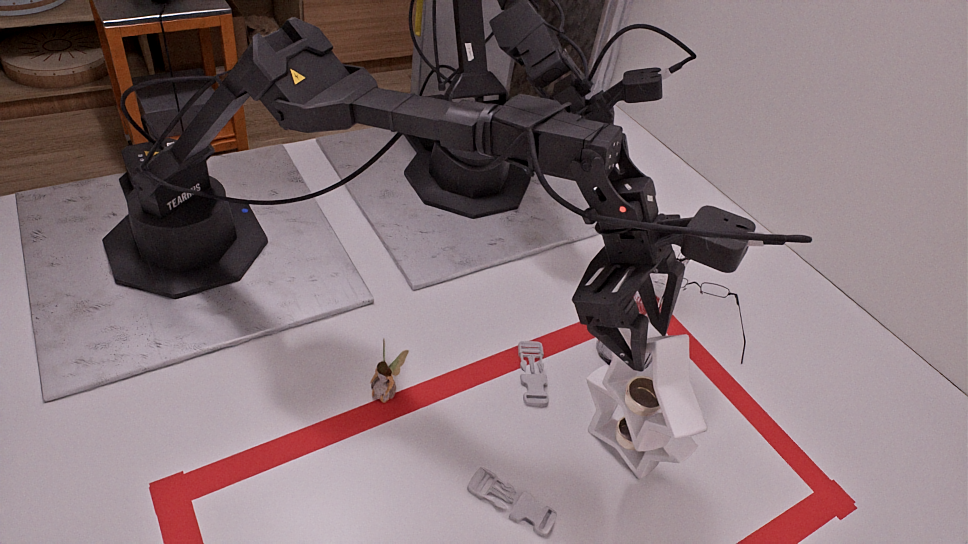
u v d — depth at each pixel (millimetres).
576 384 867
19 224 924
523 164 576
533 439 797
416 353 868
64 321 815
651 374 896
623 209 544
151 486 691
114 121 2527
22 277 868
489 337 905
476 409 817
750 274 1079
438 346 881
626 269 579
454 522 709
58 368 766
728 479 793
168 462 713
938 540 771
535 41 826
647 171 1260
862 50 950
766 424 861
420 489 731
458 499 728
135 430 734
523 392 846
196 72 2255
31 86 2429
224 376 801
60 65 2426
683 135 1290
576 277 1017
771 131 1117
